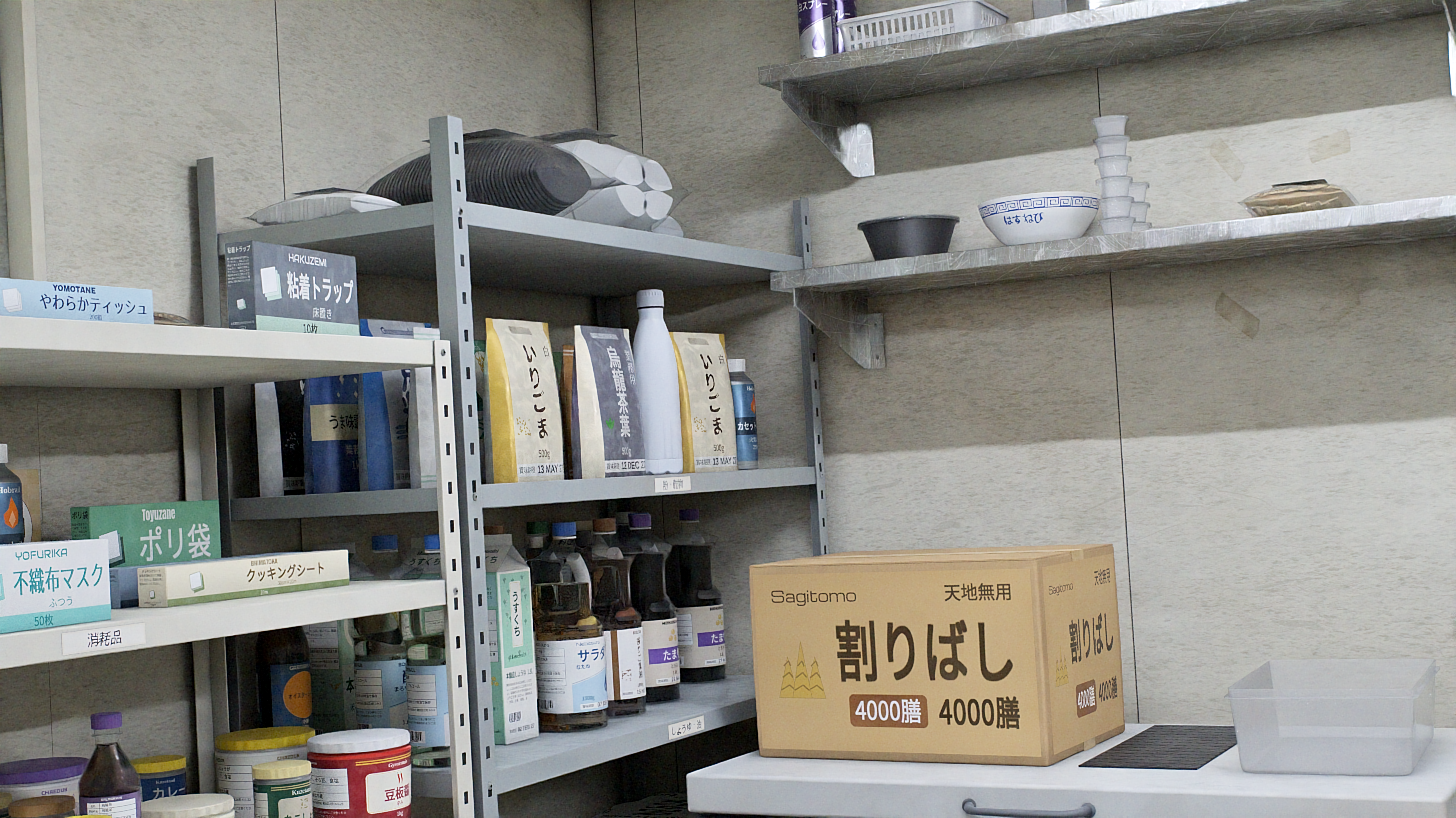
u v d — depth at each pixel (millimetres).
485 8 3365
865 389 3393
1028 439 3244
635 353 3070
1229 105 3079
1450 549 2912
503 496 2530
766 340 3491
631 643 2960
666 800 3348
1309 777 2477
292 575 2304
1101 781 2535
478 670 2449
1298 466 3024
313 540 2872
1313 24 2942
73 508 2228
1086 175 3195
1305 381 3019
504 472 2691
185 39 2703
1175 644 3120
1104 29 2895
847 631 2838
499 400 2695
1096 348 3186
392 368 2442
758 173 3500
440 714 2526
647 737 2813
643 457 2991
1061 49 3020
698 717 2949
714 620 3382
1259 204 2808
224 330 2086
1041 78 3234
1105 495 3178
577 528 3387
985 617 2723
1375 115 2968
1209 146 3094
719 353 3235
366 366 2376
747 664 3509
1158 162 3135
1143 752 2740
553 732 2824
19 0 2441
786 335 3471
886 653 2805
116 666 2513
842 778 2683
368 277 3028
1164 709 3128
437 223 2477
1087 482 3193
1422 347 2933
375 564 2996
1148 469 3142
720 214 3539
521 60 3455
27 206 2433
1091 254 2879
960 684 2743
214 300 2667
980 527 3286
